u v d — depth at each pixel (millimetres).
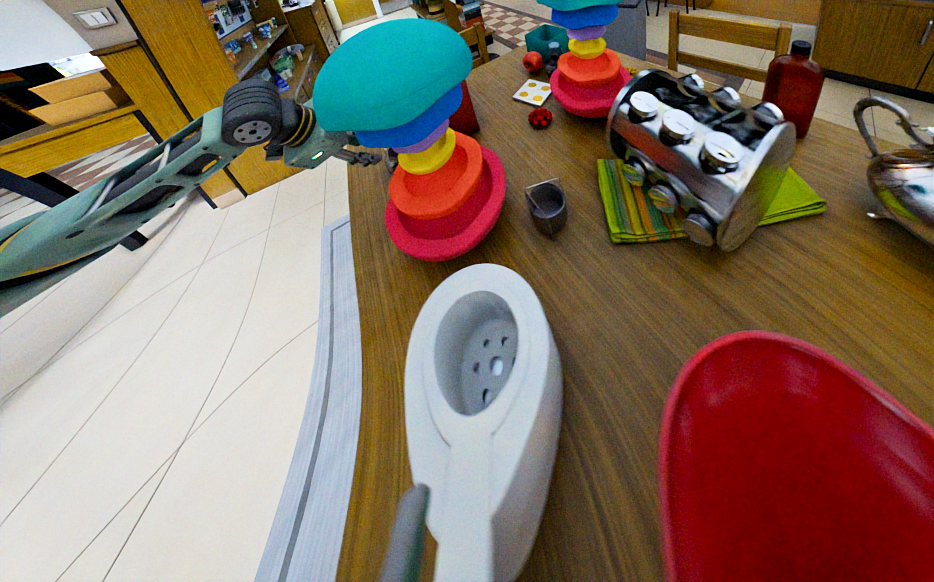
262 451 532
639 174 390
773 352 151
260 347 669
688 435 140
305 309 754
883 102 283
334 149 367
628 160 417
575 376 219
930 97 1016
